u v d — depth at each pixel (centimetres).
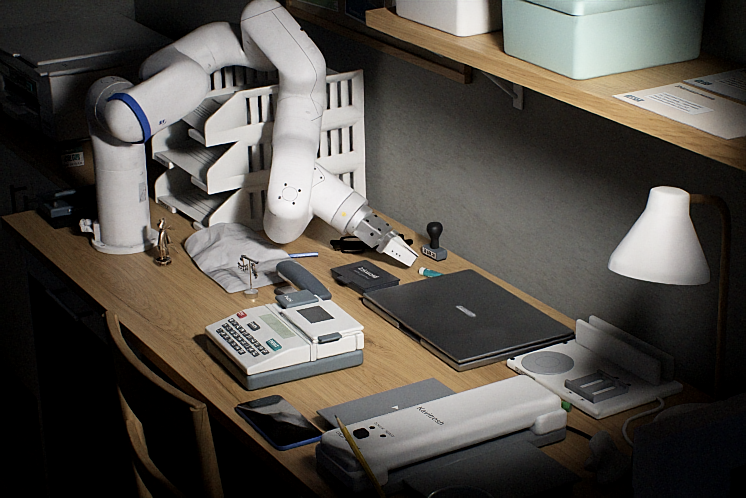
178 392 231.1
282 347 246.5
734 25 223.9
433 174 301.4
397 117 308.6
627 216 253.4
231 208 304.6
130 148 295.1
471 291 274.0
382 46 304.4
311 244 301.8
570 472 216.0
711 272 238.7
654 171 245.4
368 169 322.6
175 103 287.6
